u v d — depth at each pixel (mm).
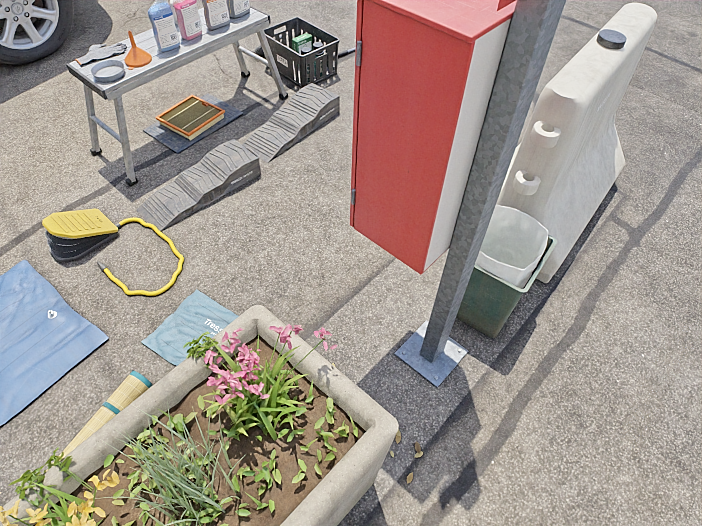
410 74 931
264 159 2507
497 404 1739
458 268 1385
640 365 1848
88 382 1741
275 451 1124
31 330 1850
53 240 1999
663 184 2495
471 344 1886
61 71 2986
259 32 2483
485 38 832
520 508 1526
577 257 2171
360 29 952
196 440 1184
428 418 1701
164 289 1983
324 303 1983
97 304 1946
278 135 2568
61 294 1970
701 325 1967
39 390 1698
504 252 1916
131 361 1799
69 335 1838
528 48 873
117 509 1077
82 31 3303
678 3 3907
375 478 1478
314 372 1244
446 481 1573
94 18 3422
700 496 1553
